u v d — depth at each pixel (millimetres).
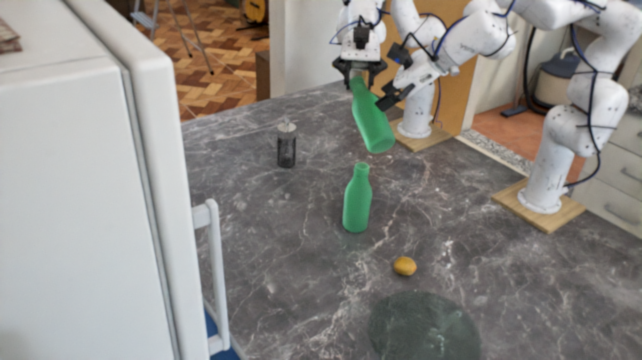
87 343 726
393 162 1735
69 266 648
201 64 4279
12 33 581
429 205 1541
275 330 1127
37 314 655
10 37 568
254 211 1474
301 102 2084
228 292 1212
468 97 3360
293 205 1507
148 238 698
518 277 1305
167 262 745
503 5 1157
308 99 2110
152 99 603
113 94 573
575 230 1477
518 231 1460
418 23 1725
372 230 1430
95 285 685
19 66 548
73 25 663
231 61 4369
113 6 4784
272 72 2671
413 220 1477
